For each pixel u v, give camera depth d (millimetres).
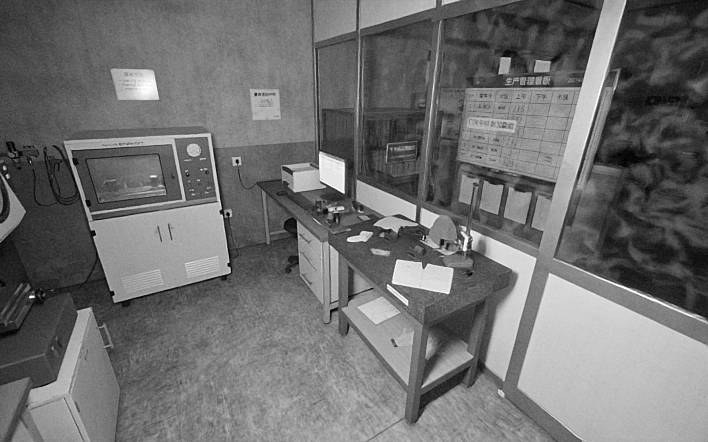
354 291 2502
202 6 2684
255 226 3575
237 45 2910
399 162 3422
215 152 3109
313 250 2339
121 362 2048
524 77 2541
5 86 2254
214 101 2961
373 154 3759
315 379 1940
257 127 3237
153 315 2478
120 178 2745
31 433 1021
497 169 2891
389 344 1868
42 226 2611
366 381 1929
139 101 2673
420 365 1521
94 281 2911
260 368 2013
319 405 1779
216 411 1740
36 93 2345
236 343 2211
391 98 3956
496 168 2901
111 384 1683
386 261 1648
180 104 2830
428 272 1542
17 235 2548
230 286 2855
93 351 1513
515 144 2705
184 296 2711
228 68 2933
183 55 2726
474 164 3098
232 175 3263
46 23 2257
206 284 2882
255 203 3488
